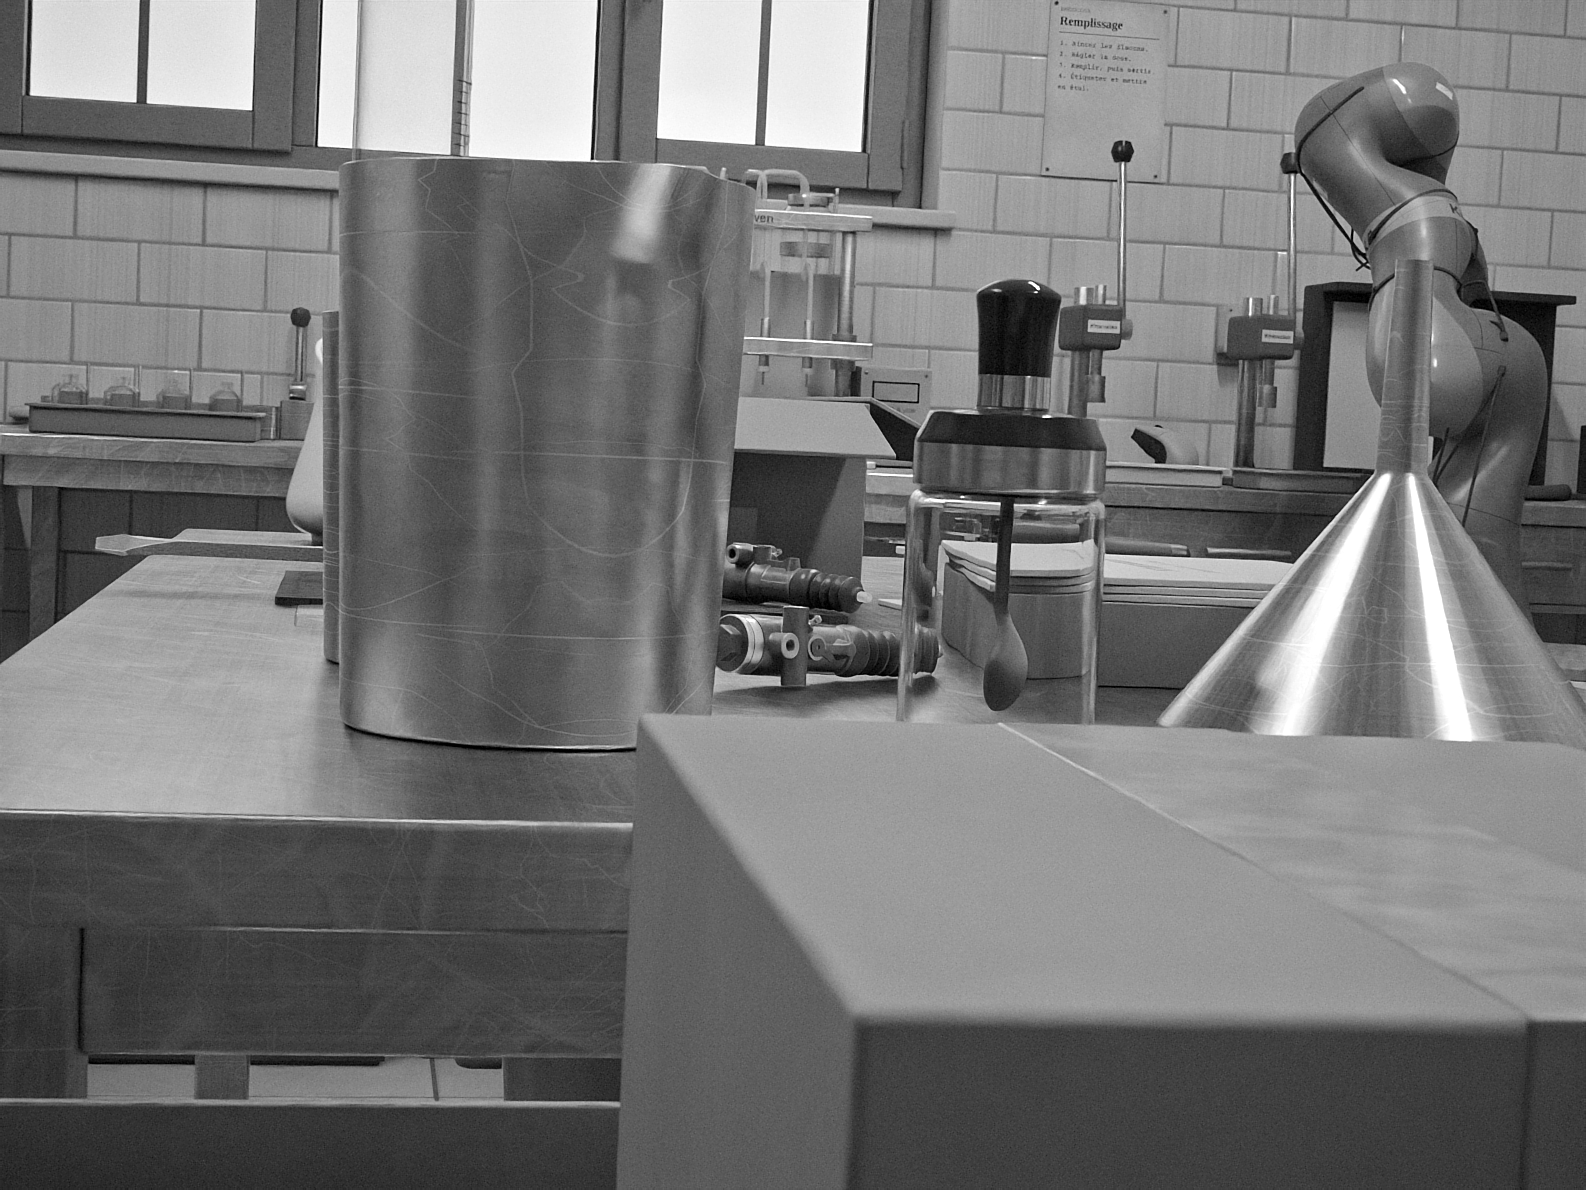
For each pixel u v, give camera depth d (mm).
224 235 4185
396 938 697
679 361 812
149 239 4166
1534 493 3999
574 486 799
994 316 832
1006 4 4367
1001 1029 261
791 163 4431
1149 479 3740
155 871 653
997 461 815
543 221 787
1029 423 816
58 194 4138
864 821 380
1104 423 4451
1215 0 4426
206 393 4199
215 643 1101
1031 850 361
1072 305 4425
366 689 825
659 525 815
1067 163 4400
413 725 812
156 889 653
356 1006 697
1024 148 4391
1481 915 325
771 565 1409
